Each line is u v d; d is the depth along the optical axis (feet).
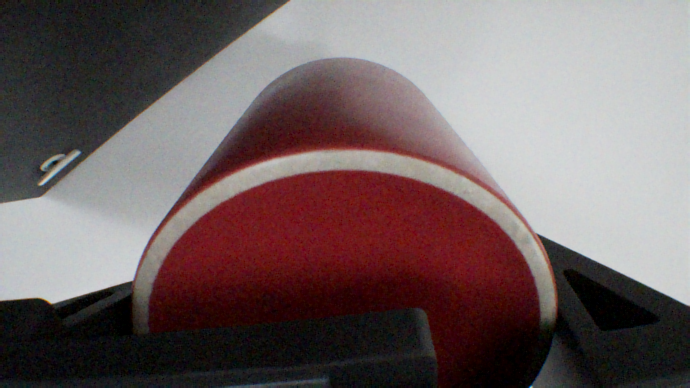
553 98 0.684
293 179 0.216
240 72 0.674
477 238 0.237
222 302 0.256
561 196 0.704
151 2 0.408
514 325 0.265
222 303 0.256
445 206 0.226
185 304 0.256
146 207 0.698
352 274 0.248
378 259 0.244
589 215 0.709
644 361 0.221
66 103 0.470
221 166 0.230
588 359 0.229
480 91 0.682
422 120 0.289
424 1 0.663
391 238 0.238
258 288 0.252
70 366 0.167
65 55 0.388
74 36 0.372
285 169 0.213
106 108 0.554
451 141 0.274
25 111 0.423
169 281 0.245
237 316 0.261
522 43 0.673
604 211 0.708
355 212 0.230
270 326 0.173
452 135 0.304
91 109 0.527
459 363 0.281
